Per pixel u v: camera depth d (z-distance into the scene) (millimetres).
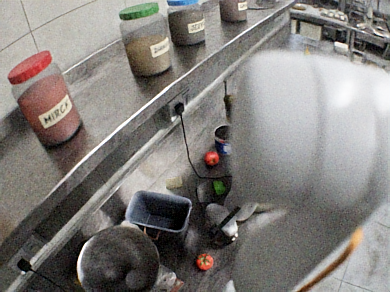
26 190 316
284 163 95
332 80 92
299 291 188
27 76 289
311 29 2875
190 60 546
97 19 553
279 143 93
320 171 92
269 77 98
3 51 371
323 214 155
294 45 1910
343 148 87
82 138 388
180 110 923
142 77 514
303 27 2935
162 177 1036
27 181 329
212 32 681
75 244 718
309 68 98
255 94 98
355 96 87
